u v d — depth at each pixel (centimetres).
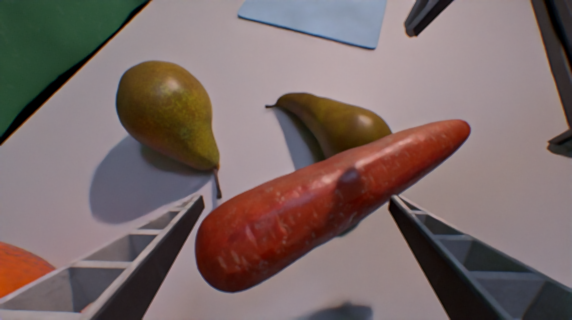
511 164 22.5
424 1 7.5
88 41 27.0
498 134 24.1
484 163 22.5
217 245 7.9
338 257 18.2
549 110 25.9
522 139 23.9
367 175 9.3
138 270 6.0
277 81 26.5
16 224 18.5
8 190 19.7
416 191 20.9
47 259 17.4
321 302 16.8
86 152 21.6
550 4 32.8
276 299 16.7
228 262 7.7
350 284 17.3
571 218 20.3
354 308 16.7
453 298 5.8
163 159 21.5
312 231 8.5
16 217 18.7
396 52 29.5
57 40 24.2
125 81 16.4
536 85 27.6
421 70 28.1
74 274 6.2
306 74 27.2
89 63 26.8
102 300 5.0
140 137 16.9
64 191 19.8
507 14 34.2
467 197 20.8
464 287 5.4
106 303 5.0
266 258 8.0
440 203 20.5
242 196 9.2
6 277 10.3
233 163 21.6
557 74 27.9
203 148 18.6
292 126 23.7
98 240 18.2
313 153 22.4
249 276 8.0
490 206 20.5
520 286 5.5
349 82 26.8
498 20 33.4
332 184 9.0
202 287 16.9
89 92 24.9
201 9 32.2
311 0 33.5
